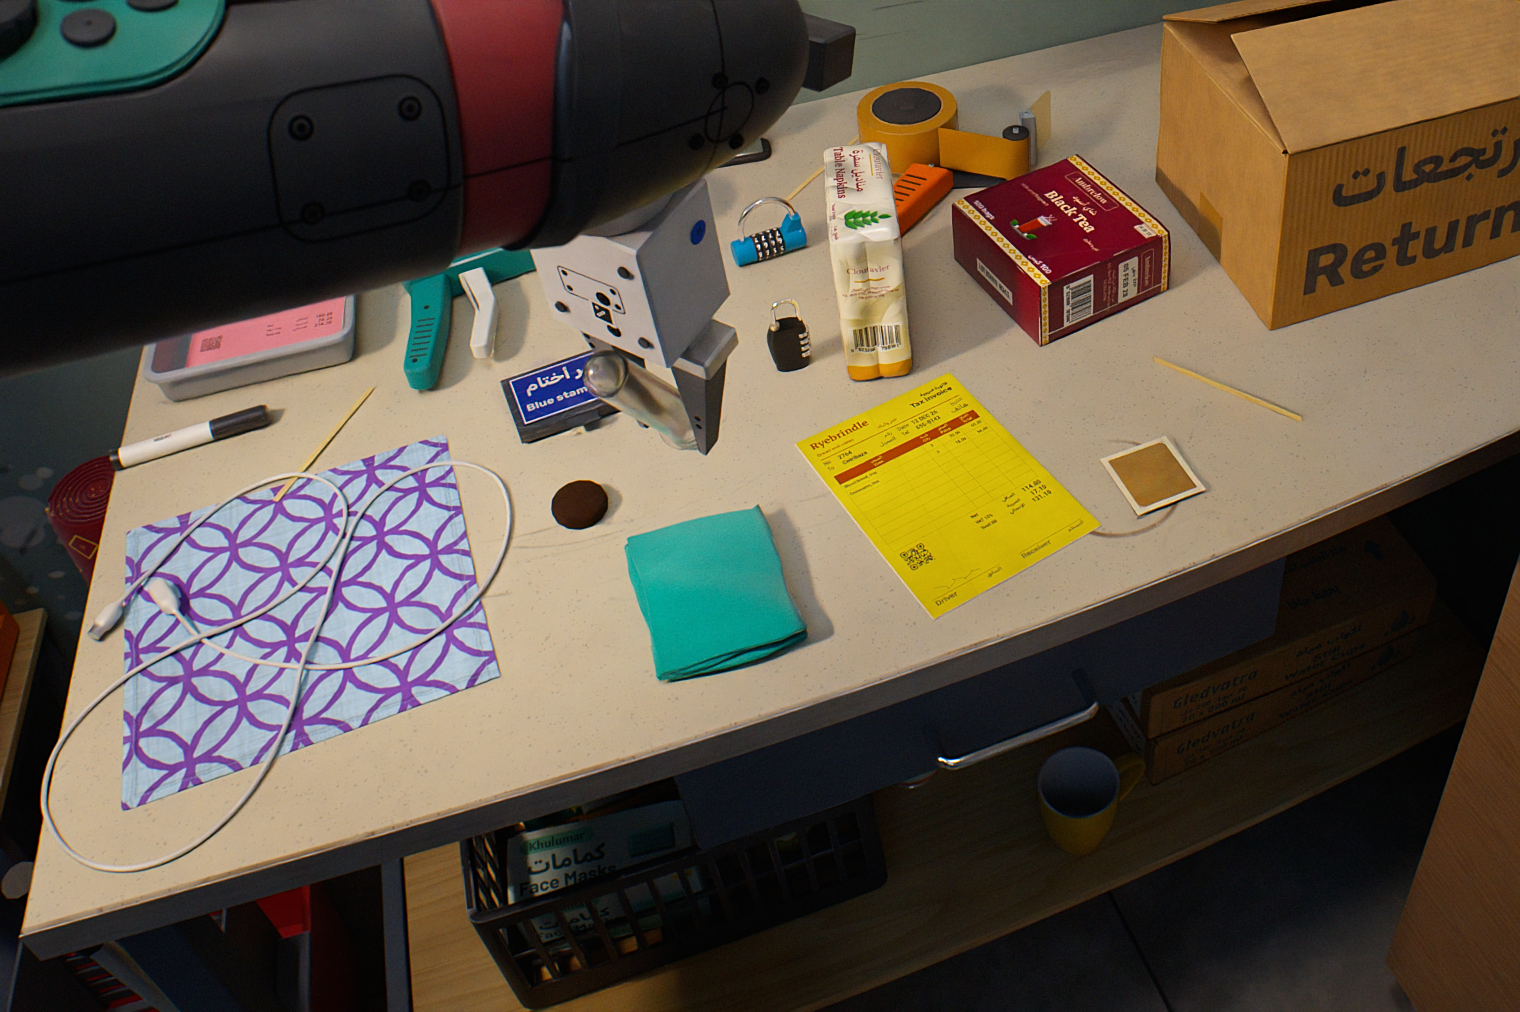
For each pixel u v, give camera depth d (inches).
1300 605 55.42
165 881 26.34
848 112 58.15
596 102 13.56
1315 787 54.07
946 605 34.88
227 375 40.99
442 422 40.73
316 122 11.50
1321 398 42.04
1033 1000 52.91
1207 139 47.55
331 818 28.20
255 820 27.95
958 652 33.60
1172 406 41.93
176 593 33.79
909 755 35.53
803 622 33.61
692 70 14.62
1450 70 44.67
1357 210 43.95
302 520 36.58
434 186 12.41
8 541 50.76
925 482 39.02
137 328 10.87
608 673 32.56
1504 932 41.68
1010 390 42.71
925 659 33.31
